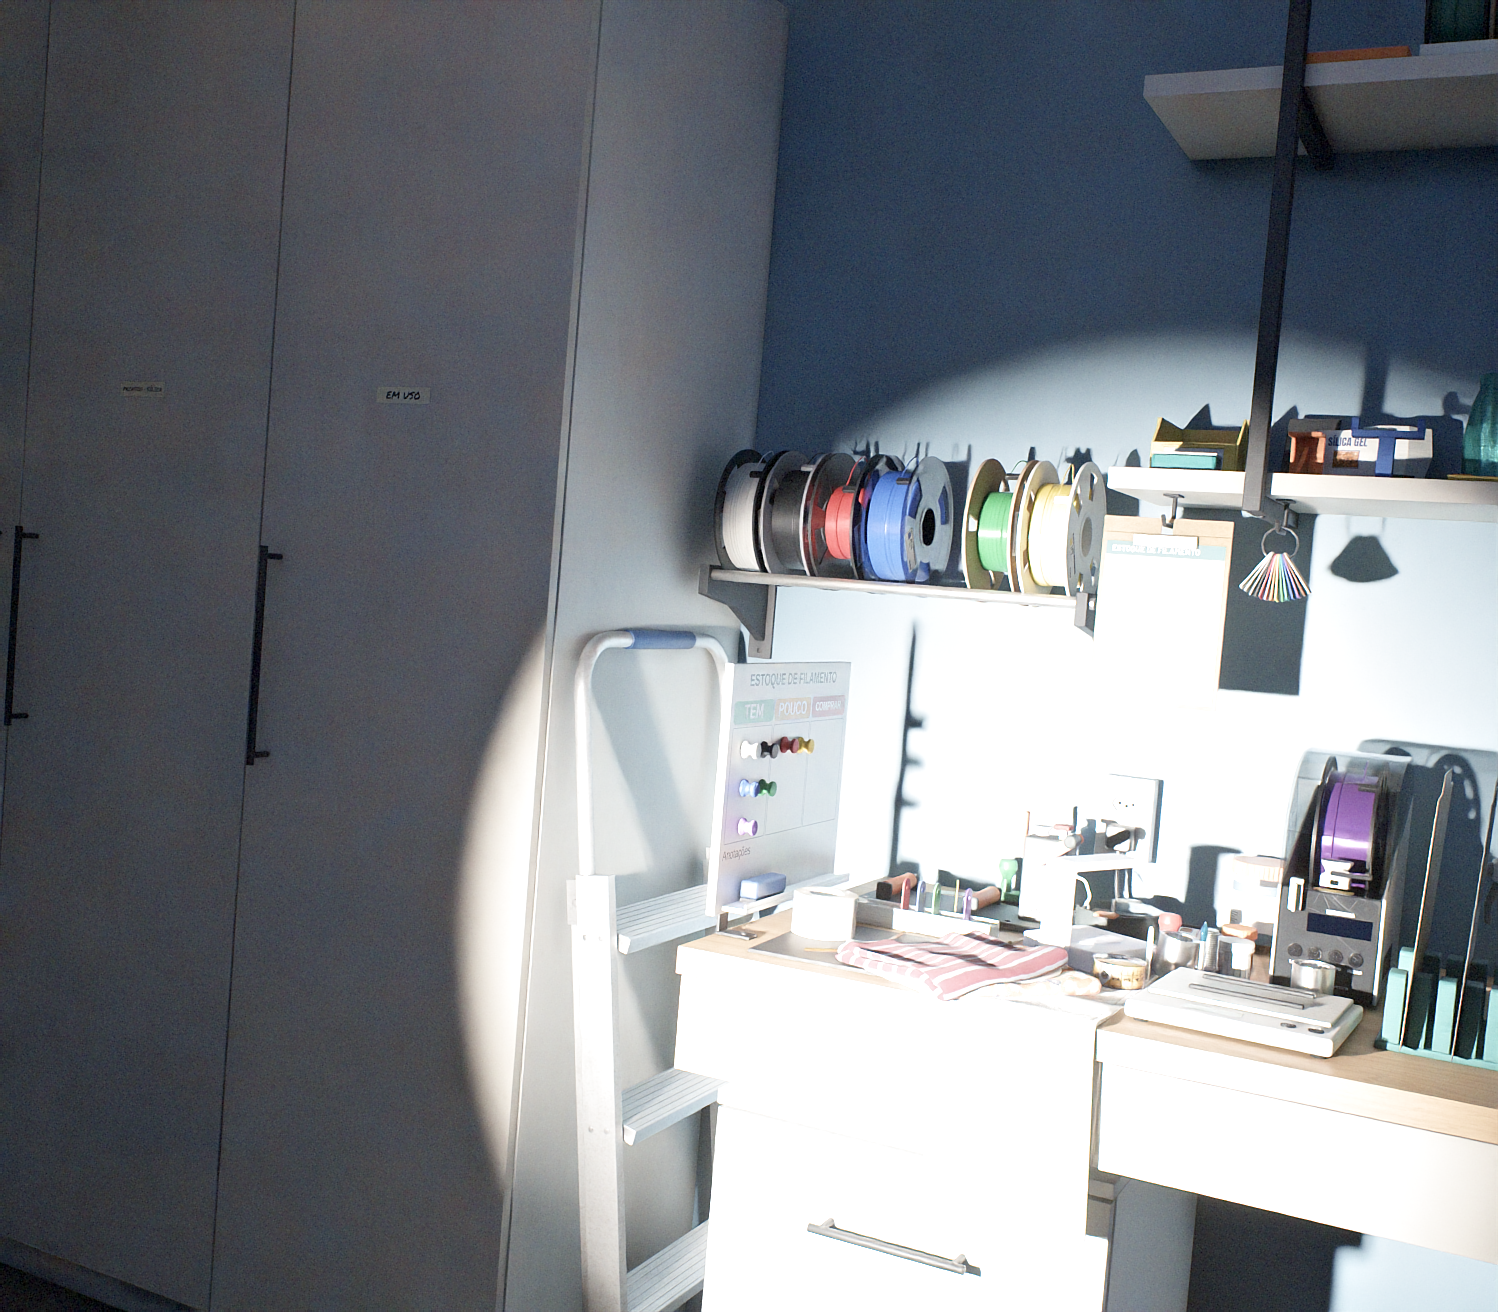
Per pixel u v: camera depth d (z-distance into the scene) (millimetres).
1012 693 2353
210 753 2334
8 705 2474
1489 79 1815
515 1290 2145
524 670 2083
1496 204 2058
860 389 2459
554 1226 2219
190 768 2352
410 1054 2171
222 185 2316
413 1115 2169
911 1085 1744
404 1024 2175
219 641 2324
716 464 2431
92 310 2438
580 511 2109
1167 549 2010
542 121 2065
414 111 2158
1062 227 2315
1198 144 2152
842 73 2470
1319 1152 1553
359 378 2204
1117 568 2038
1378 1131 1528
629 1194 2402
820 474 2257
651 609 2298
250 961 2301
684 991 1871
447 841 2141
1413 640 2105
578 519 2106
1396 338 2113
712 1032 1855
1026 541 2132
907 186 2423
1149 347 2259
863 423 2457
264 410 2282
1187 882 2240
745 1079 1836
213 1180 2336
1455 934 2085
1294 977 1809
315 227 2238
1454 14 1869
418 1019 2164
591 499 2130
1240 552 2205
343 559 2219
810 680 2087
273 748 2279
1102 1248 1718
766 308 2531
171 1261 2375
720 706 2487
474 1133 2123
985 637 2371
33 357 2498
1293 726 2174
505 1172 2101
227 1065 2322
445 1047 2144
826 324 2485
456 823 2134
